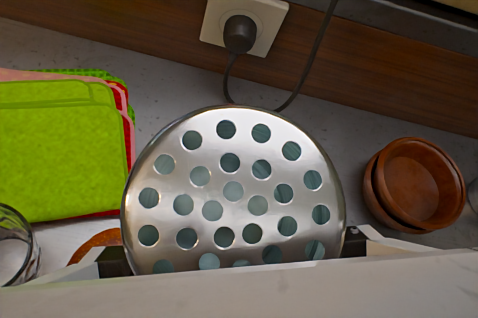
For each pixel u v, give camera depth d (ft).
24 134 1.333
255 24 1.420
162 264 0.529
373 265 0.285
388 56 1.545
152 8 1.470
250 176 0.388
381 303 0.236
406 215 1.472
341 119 1.836
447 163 1.643
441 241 1.707
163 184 0.382
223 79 1.636
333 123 1.815
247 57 1.650
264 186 0.388
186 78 1.716
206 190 0.382
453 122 1.889
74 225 1.367
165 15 1.493
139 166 0.386
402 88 1.709
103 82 1.574
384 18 1.381
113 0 1.458
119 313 0.245
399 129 1.898
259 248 0.381
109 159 1.374
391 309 0.229
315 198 0.395
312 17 1.416
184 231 0.676
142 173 0.384
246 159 0.391
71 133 1.374
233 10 1.387
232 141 0.393
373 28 1.429
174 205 0.679
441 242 1.705
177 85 1.691
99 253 0.431
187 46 1.634
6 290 0.289
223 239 0.681
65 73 1.566
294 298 0.248
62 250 1.326
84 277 0.392
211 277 0.284
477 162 1.937
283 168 0.394
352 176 1.726
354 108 1.881
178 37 1.593
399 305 0.232
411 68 1.590
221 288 0.267
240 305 0.244
